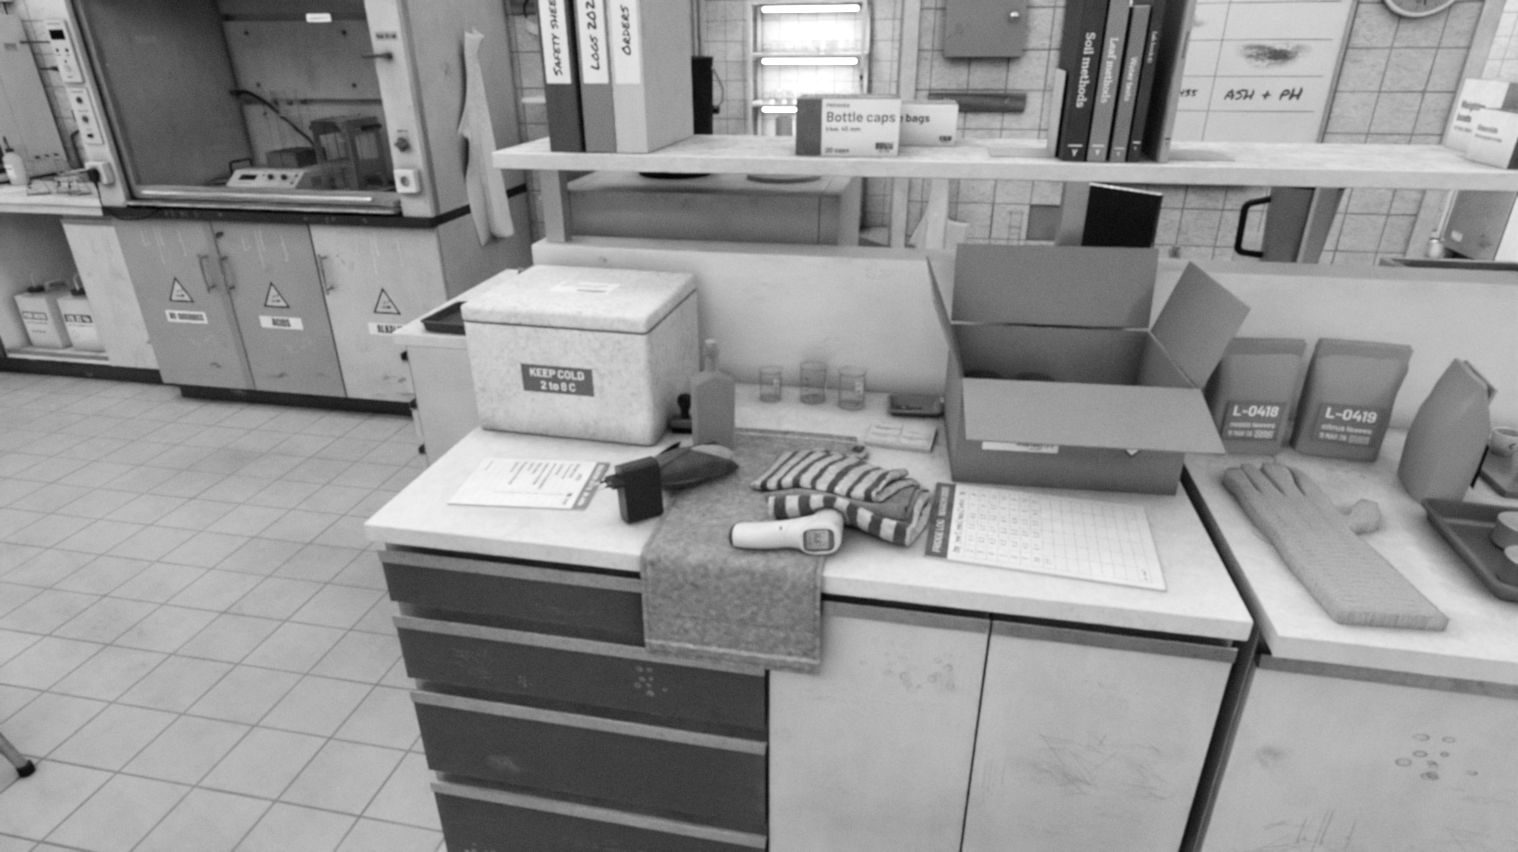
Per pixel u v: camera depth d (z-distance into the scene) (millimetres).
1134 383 1487
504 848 1492
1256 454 1400
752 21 6841
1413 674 1005
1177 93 1271
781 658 1158
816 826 1315
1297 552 1107
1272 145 1499
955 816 1249
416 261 3362
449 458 1411
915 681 1163
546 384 1438
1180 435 1135
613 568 1167
